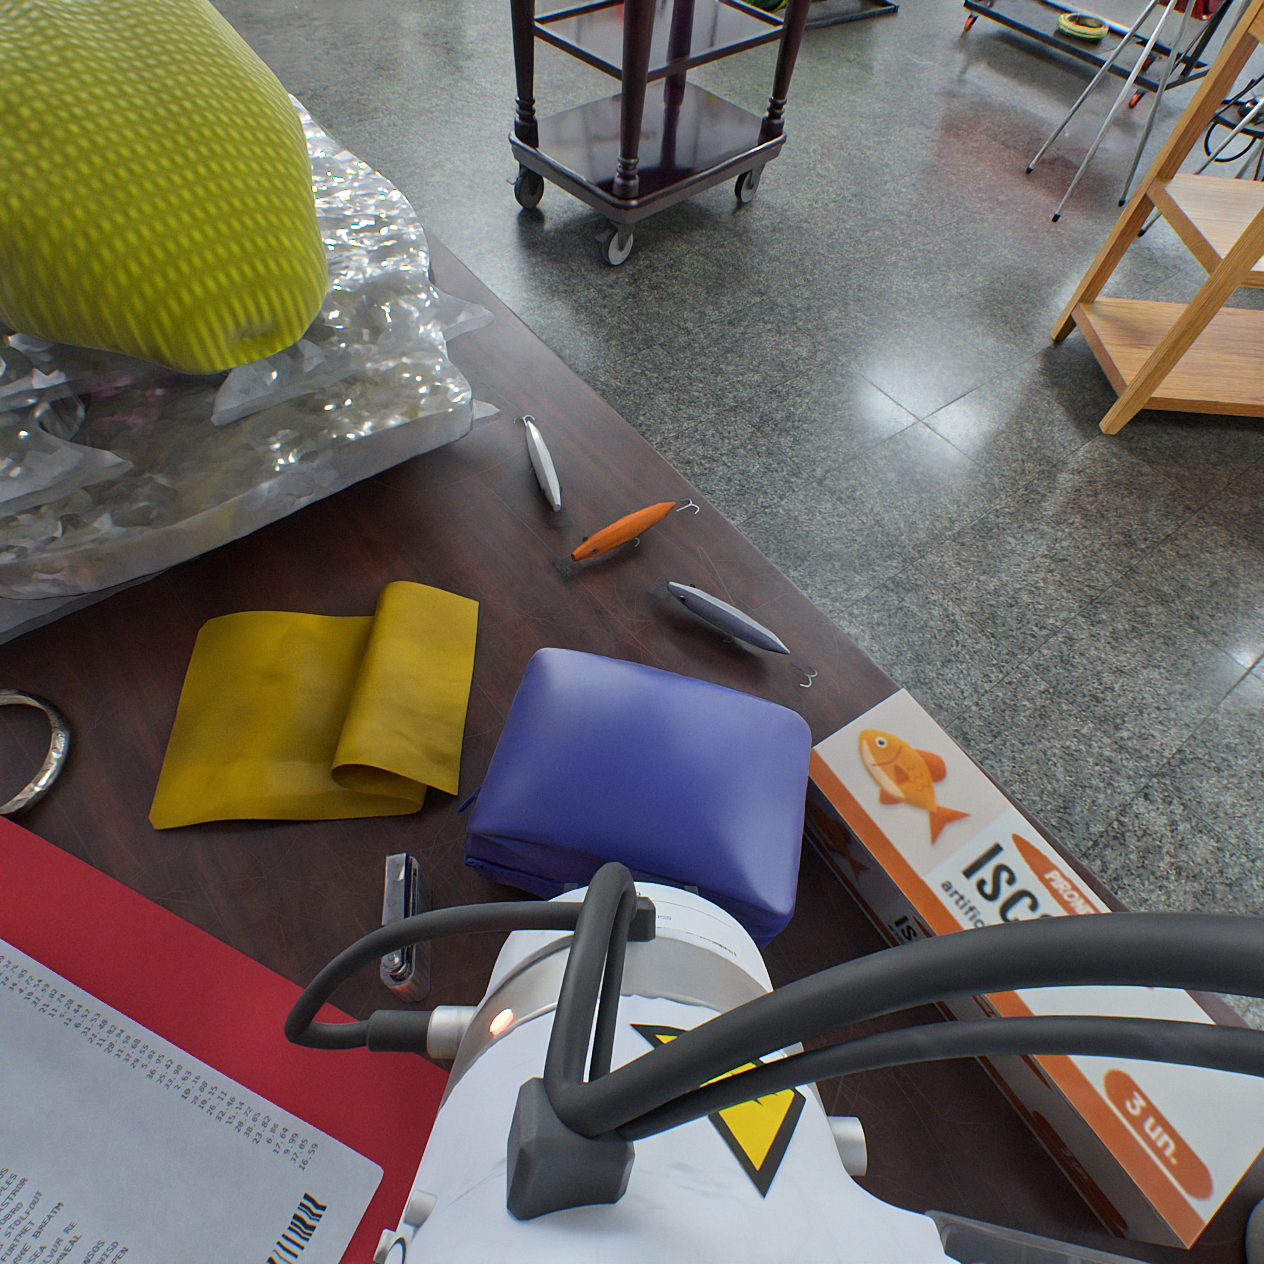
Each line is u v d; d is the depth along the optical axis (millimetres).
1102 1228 274
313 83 2781
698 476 1785
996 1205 275
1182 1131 259
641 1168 93
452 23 3222
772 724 289
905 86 3272
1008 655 1565
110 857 316
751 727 284
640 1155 95
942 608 1621
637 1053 115
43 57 261
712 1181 94
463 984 301
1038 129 3135
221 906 309
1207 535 1826
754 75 3193
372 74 2868
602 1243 82
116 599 388
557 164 2166
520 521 443
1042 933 62
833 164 2782
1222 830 1381
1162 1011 280
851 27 3635
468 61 3014
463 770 352
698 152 2284
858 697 394
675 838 253
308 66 2858
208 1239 249
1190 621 1663
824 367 2072
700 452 1833
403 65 2939
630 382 1961
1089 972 59
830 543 1700
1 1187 252
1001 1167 282
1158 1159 253
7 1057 273
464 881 324
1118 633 1625
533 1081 94
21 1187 252
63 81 261
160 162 269
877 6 3846
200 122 278
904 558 1694
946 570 1685
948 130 3048
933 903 296
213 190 277
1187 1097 265
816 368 2066
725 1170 97
